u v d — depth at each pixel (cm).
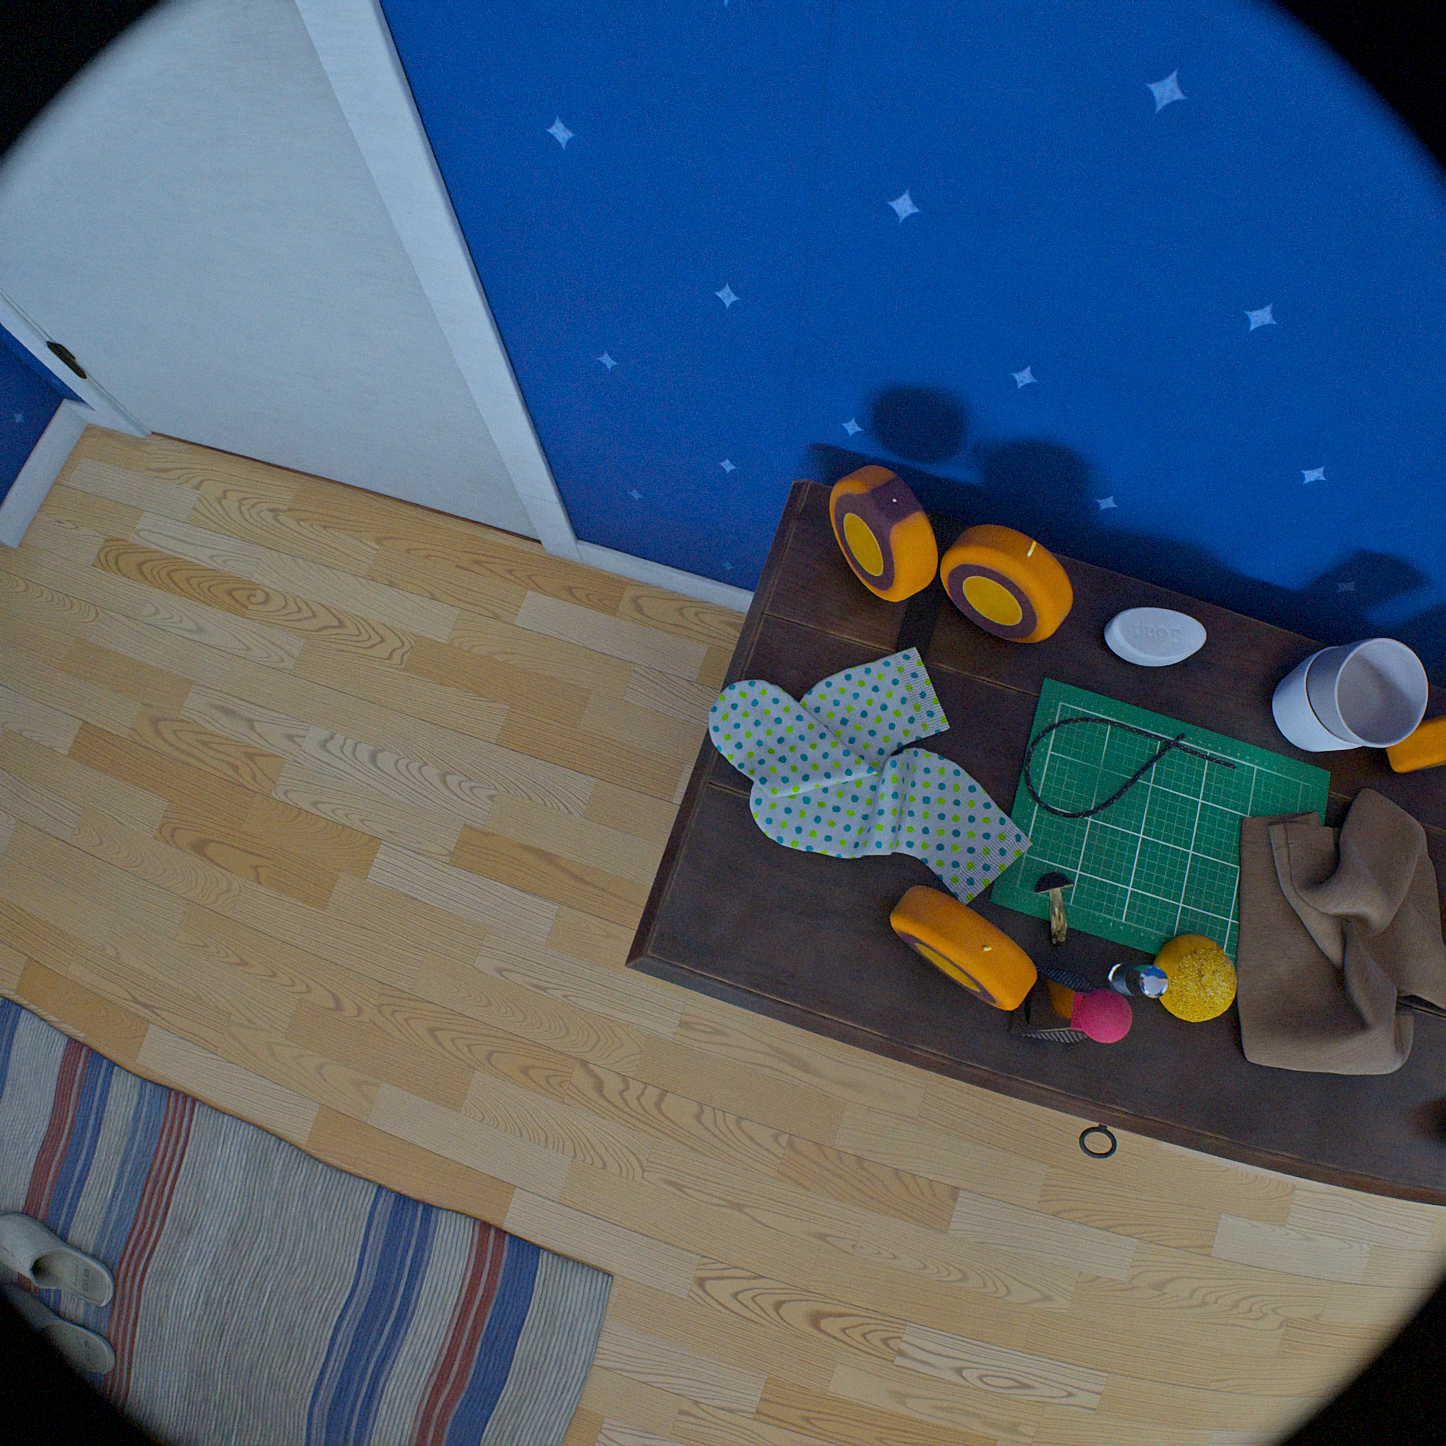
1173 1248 104.8
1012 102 43.5
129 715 127.8
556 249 68.0
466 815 122.8
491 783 124.0
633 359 79.8
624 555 126.1
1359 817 68.8
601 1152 110.0
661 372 80.4
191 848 121.8
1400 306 45.1
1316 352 51.5
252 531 136.3
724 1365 102.3
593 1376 102.0
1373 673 68.0
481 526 135.5
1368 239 41.9
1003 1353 101.8
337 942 118.0
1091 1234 105.8
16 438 130.1
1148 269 51.0
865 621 76.3
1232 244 46.6
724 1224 107.3
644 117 52.6
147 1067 113.0
